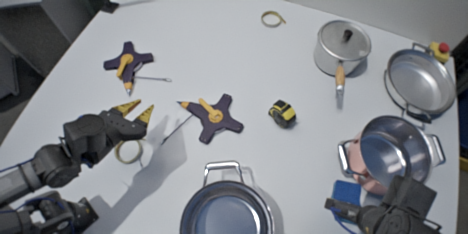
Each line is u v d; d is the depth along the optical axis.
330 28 0.803
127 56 0.855
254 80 0.843
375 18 0.923
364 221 0.409
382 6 0.868
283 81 0.842
